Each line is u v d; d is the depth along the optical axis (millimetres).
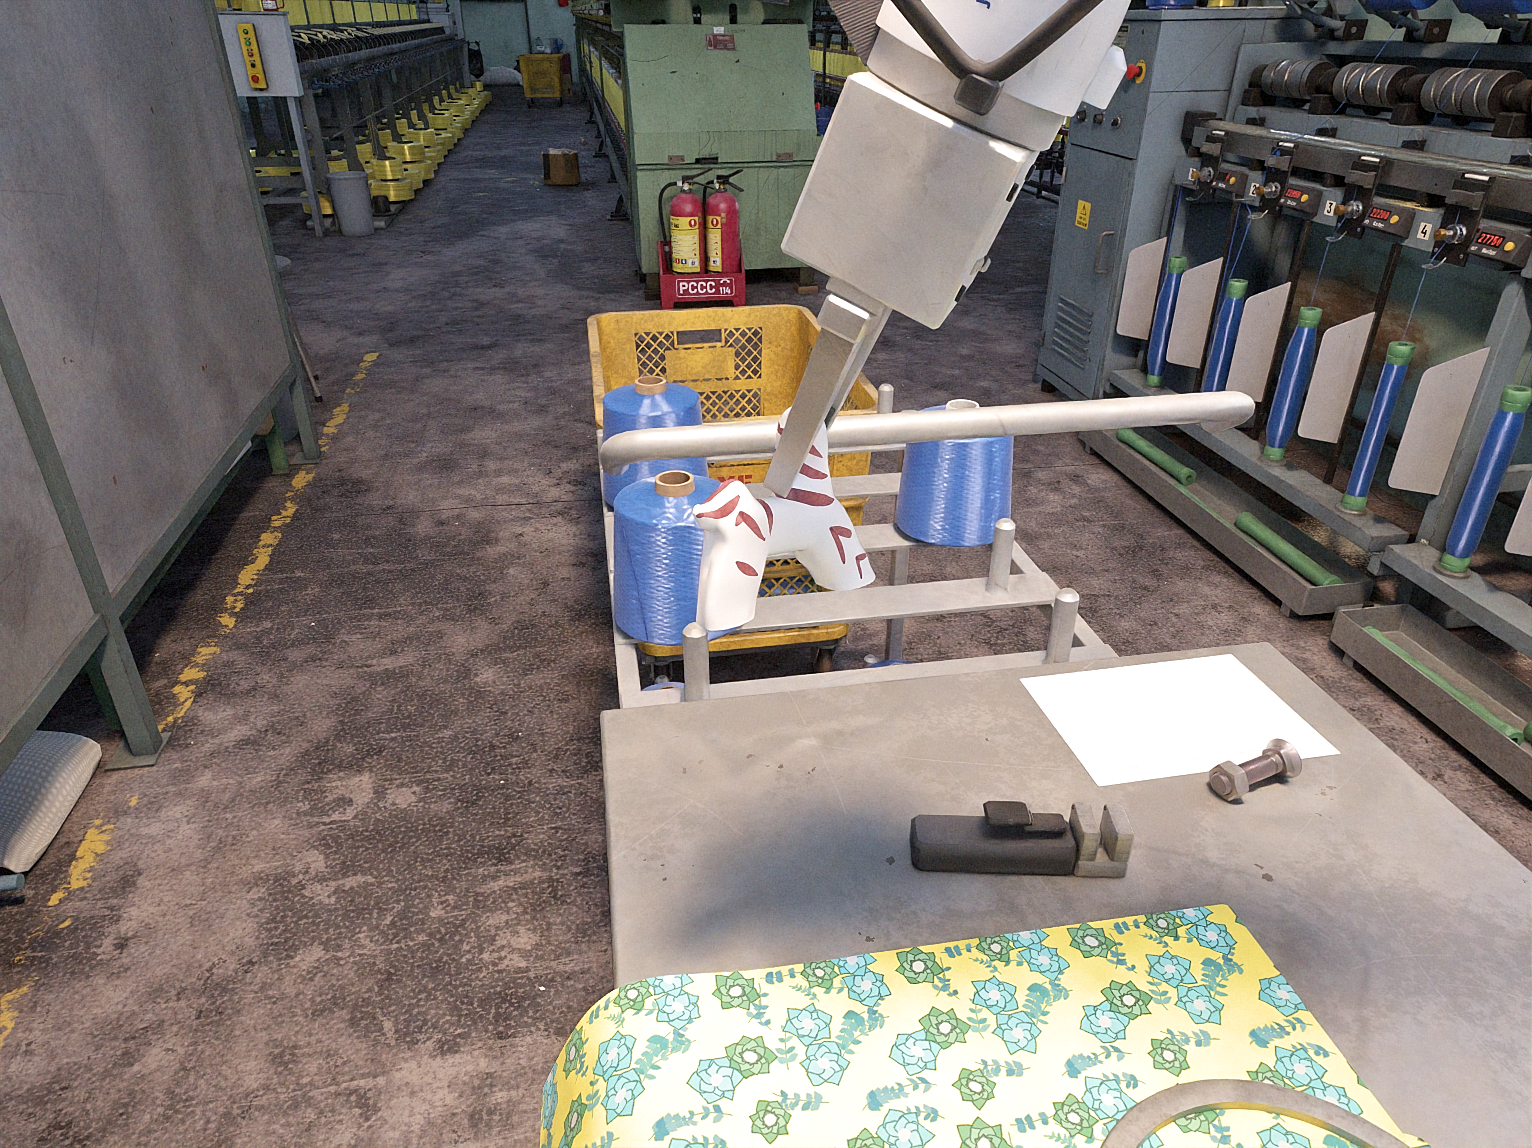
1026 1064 497
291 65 6030
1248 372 2655
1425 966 551
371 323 4703
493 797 1857
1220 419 790
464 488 3070
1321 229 3212
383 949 1558
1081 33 317
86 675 2206
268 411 2817
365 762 1946
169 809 1835
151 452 2091
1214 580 2564
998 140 331
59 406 1754
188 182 2427
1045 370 3776
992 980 539
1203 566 2629
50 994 1495
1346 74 2550
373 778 1905
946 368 4104
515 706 2101
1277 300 2573
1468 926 575
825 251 354
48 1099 1353
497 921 1604
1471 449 2125
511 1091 1354
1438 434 2116
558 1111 523
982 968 546
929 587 1195
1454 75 2259
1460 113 2263
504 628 2368
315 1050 1409
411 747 1985
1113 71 383
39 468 1675
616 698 2124
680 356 2436
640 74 4834
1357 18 3009
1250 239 3228
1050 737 721
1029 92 323
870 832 638
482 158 10021
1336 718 741
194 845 1755
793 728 731
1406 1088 489
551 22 20075
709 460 1541
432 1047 1411
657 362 4182
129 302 2056
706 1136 461
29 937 1586
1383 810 657
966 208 333
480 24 19889
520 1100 1343
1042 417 761
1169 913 580
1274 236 3203
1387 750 710
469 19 19820
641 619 1060
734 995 530
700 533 1018
